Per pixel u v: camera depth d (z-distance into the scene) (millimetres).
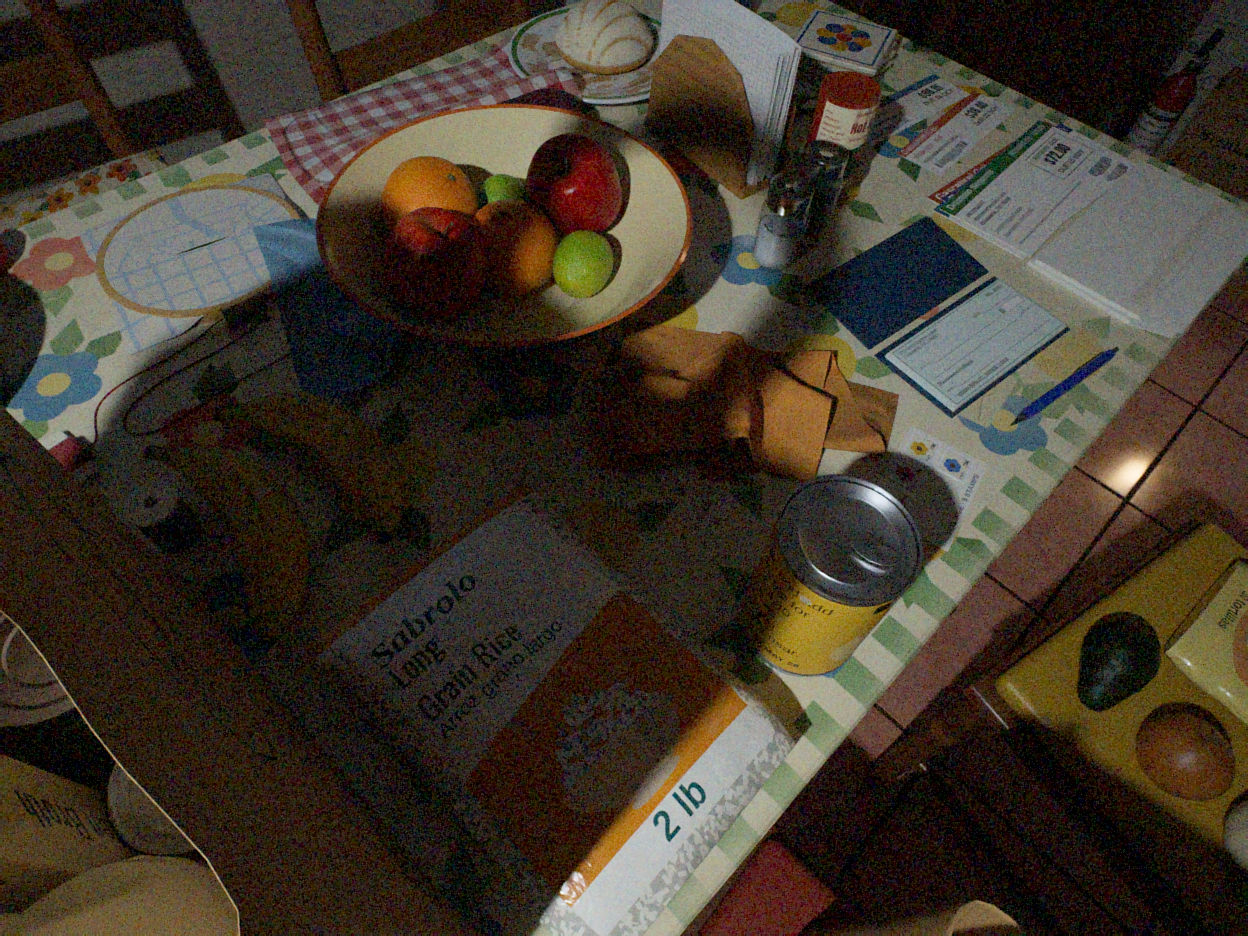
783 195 599
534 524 469
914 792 1136
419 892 325
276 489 483
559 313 606
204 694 224
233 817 142
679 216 580
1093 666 732
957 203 723
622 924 349
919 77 858
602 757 380
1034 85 1840
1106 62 1700
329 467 499
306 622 464
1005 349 613
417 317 562
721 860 402
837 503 403
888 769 1046
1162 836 684
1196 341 1707
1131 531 1414
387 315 506
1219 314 1761
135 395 555
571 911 349
